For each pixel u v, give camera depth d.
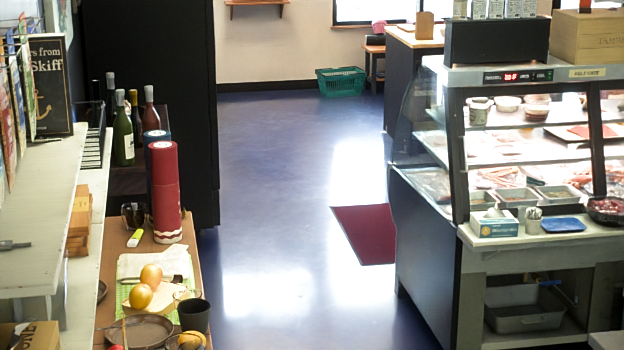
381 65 8.706
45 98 1.976
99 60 4.731
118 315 2.416
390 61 6.963
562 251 3.602
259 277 4.668
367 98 8.286
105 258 2.778
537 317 3.742
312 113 7.795
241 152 6.737
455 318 3.621
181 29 4.749
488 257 3.482
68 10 3.701
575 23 3.528
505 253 3.561
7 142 1.486
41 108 1.982
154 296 2.462
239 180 6.130
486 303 3.970
